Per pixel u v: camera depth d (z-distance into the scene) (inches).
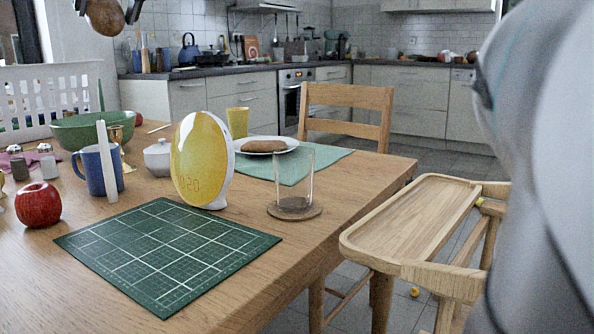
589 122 2.54
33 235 21.89
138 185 30.66
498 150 6.25
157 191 29.29
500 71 5.71
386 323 42.14
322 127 56.67
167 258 19.41
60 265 18.68
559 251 3.74
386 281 39.53
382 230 22.99
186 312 15.41
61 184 31.05
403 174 33.11
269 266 18.92
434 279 17.35
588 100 2.60
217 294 16.66
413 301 59.88
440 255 73.38
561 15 3.81
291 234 22.25
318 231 22.56
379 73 156.30
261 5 118.05
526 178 4.11
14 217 24.44
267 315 20.66
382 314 41.07
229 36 127.51
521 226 4.19
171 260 19.22
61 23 82.16
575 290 3.68
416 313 56.95
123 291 16.52
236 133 44.71
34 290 16.52
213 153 23.87
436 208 25.93
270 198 27.70
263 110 117.10
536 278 3.94
